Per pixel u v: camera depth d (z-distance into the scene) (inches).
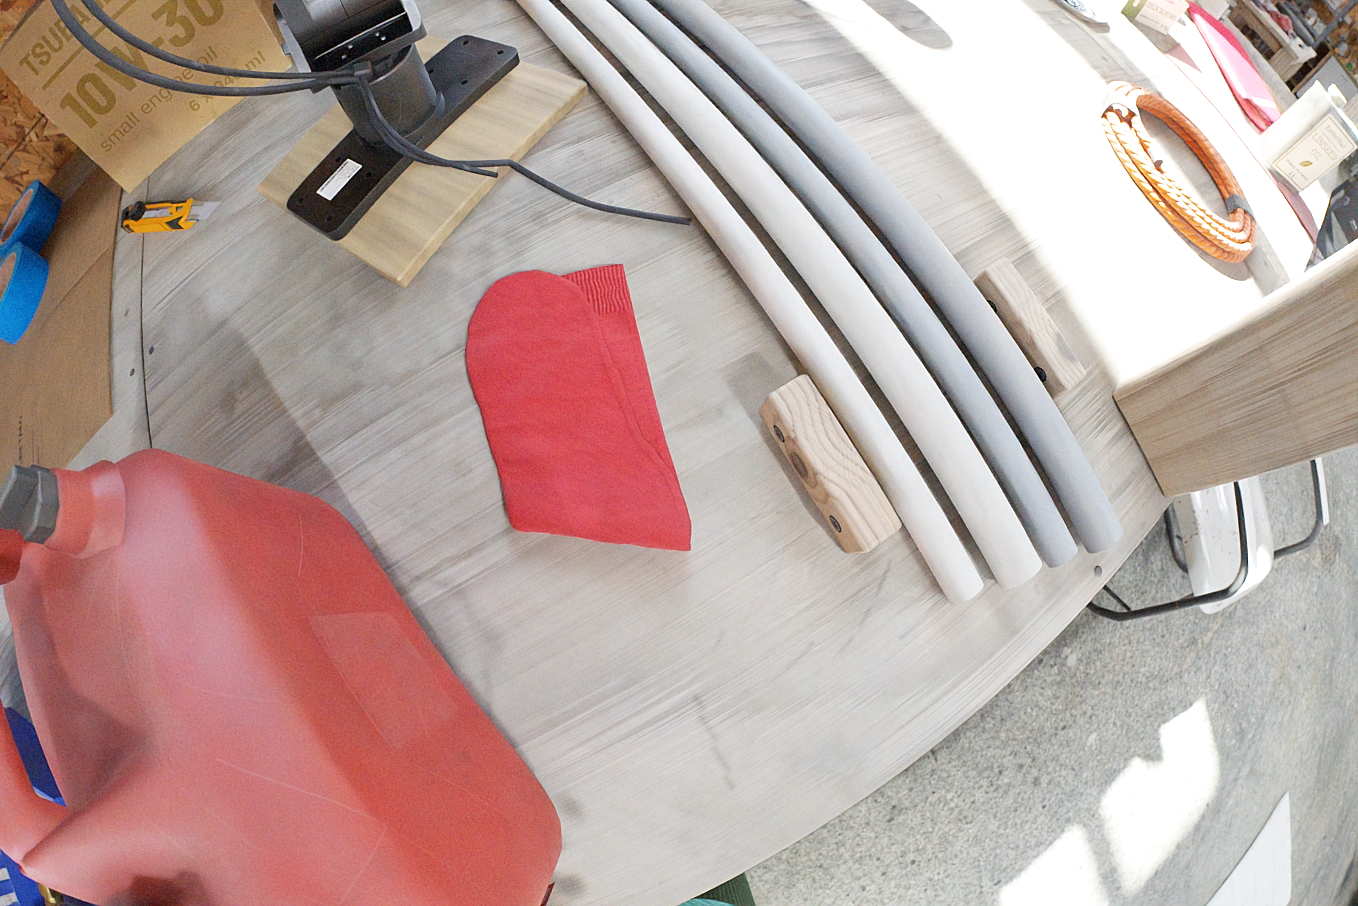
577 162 12.71
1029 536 10.65
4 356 10.94
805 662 9.95
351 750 4.95
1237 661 45.81
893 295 11.24
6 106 8.22
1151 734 44.03
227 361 11.18
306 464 10.61
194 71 11.27
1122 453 11.22
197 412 10.82
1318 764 39.39
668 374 11.32
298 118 13.39
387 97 10.26
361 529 10.31
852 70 14.06
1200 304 12.65
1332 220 74.96
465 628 9.92
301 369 11.17
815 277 11.15
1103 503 9.80
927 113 13.72
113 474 4.09
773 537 10.55
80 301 11.52
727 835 9.03
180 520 4.81
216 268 11.91
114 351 11.21
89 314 11.38
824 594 10.29
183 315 11.52
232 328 11.42
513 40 14.11
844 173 12.01
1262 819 38.38
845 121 13.40
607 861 8.81
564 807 9.09
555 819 8.07
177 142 13.01
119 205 12.71
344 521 9.34
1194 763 42.51
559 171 12.63
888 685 9.85
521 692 9.66
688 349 11.47
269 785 3.78
